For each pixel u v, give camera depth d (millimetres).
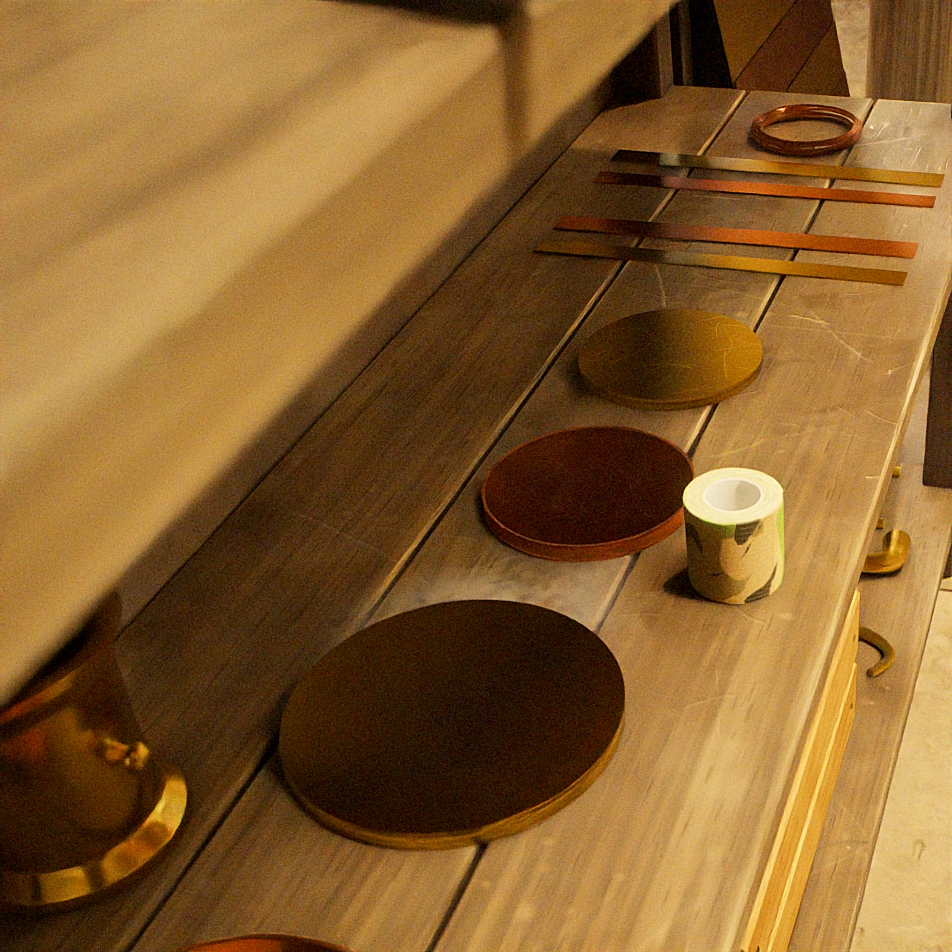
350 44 205
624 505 727
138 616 687
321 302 172
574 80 240
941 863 1202
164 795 569
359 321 182
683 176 1079
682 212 1026
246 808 582
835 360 857
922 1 1672
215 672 648
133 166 171
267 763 602
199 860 561
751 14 1363
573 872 553
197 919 538
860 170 1075
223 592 693
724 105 1191
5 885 538
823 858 1052
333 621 674
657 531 713
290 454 788
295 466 778
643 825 571
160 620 677
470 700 616
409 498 752
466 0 221
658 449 767
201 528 726
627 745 606
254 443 762
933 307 906
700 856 558
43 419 129
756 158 1101
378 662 637
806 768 913
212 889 550
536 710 610
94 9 221
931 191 1046
